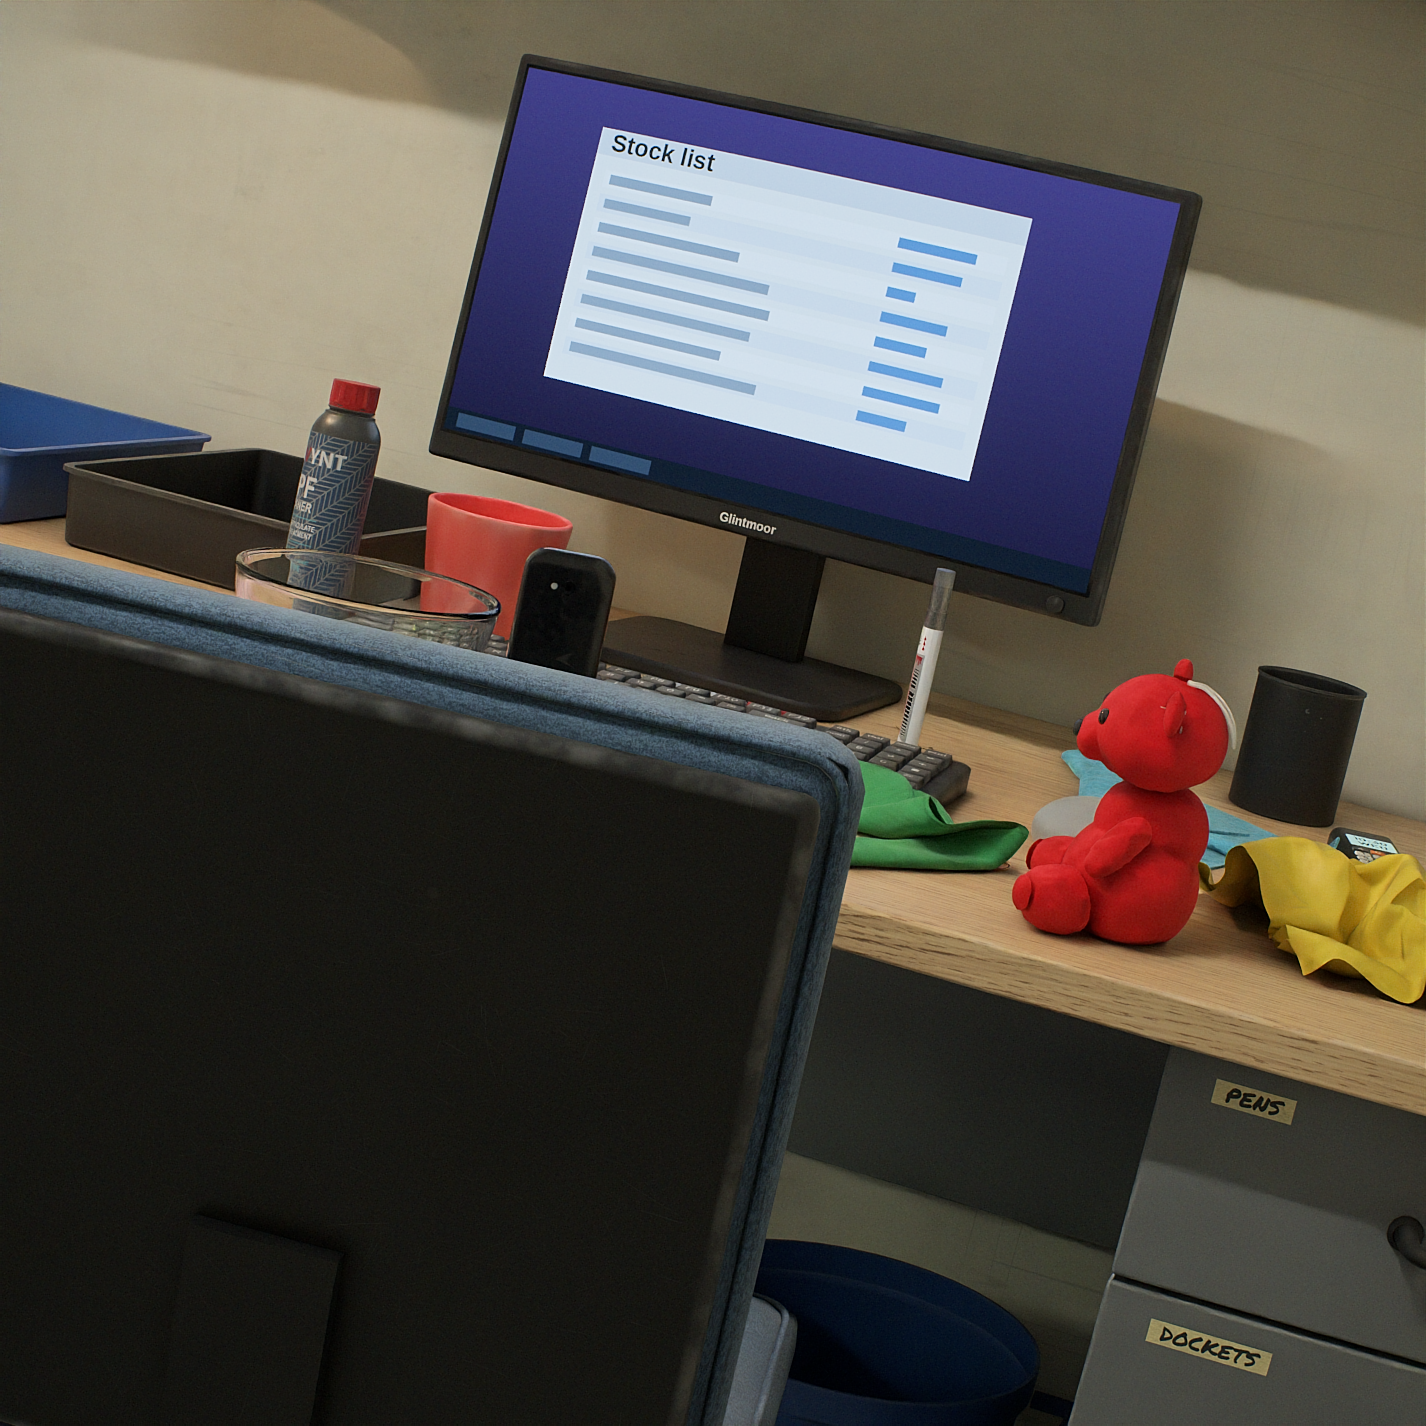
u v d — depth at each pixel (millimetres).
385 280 2449
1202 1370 1621
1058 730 2283
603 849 1233
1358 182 2191
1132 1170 2262
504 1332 1297
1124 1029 1581
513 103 2226
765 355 2163
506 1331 1297
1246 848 1716
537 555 1770
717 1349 1319
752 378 2167
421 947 1255
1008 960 1596
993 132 2275
